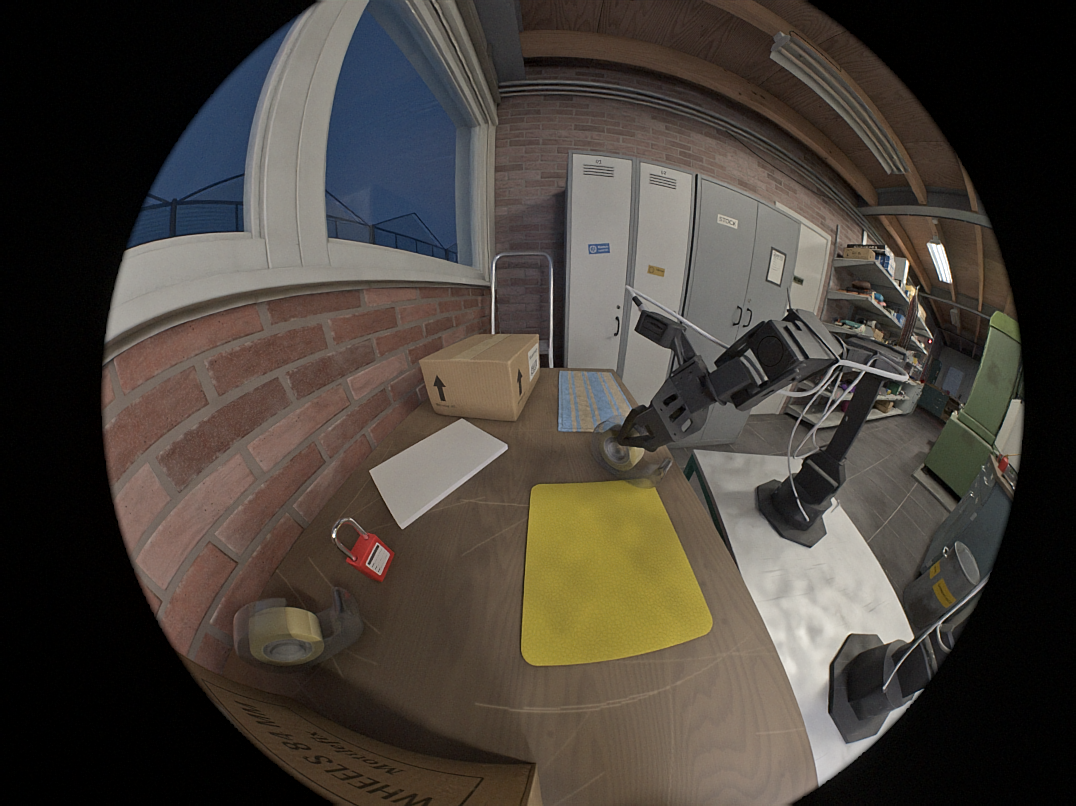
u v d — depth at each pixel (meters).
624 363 1.188
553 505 0.263
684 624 0.129
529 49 0.402
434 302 0.634
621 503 0.265
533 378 0.591
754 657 0.084
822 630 0.117
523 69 0.539
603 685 0.094
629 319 1.069
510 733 0.058
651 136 0.855
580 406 0.506
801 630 0.137
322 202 0.190
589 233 0.864
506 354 0.415
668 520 0.236
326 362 0.267
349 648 0.080
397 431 0.391
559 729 0.063
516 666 0.107
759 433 1.654
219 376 0.087
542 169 0.994
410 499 0.242
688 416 0.194
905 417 1.674
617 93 0.673
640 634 0.128
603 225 0.845
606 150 0.928
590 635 0.131
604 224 0.842
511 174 0.998
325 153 0.149
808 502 0.283
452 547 0.202
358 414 0.347
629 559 0.196
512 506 0.262
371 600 0.128
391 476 0.272
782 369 0.123
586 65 0.573
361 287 0.327
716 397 0.172
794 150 0.679
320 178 0.163
